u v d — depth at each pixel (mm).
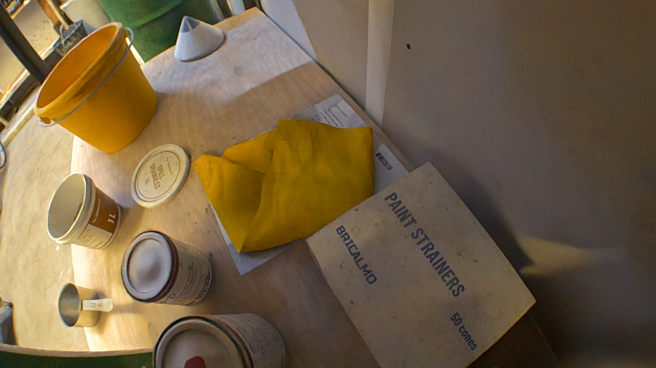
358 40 359
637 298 124
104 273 353
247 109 485
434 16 215
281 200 369
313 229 351
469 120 256
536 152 195
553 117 162
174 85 549
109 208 370
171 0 596
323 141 422
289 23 563
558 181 184
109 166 457
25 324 548
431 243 252
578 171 160
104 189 432
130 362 233
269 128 459
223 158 425
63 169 893
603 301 167
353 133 434
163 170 429
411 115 352
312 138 424
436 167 364
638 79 84
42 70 403
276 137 430
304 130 428
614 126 116
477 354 199
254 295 333
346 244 259
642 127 94
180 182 411
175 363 185
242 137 455
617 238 140
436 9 208
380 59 339
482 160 268
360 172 384
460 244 248
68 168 891
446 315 219
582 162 154
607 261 155
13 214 811
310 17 450
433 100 292
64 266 676
